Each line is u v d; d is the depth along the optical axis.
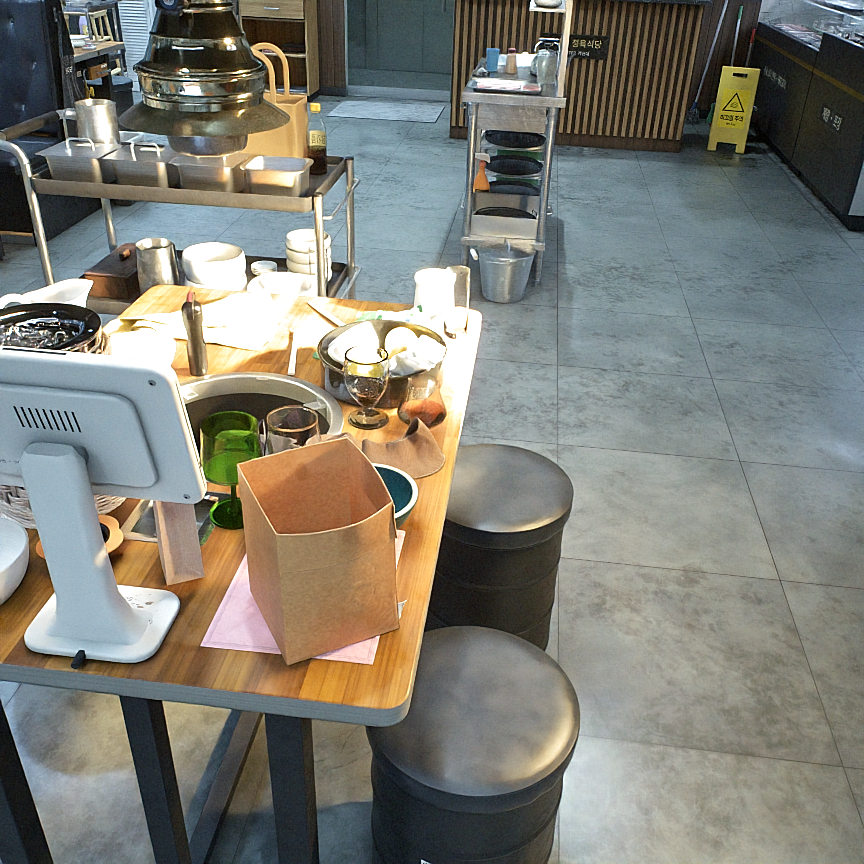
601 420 3.037
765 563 2.385
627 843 1.644
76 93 4.488
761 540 2.474
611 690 1.970
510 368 3.361
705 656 2.073
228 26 1.180
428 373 1.600
